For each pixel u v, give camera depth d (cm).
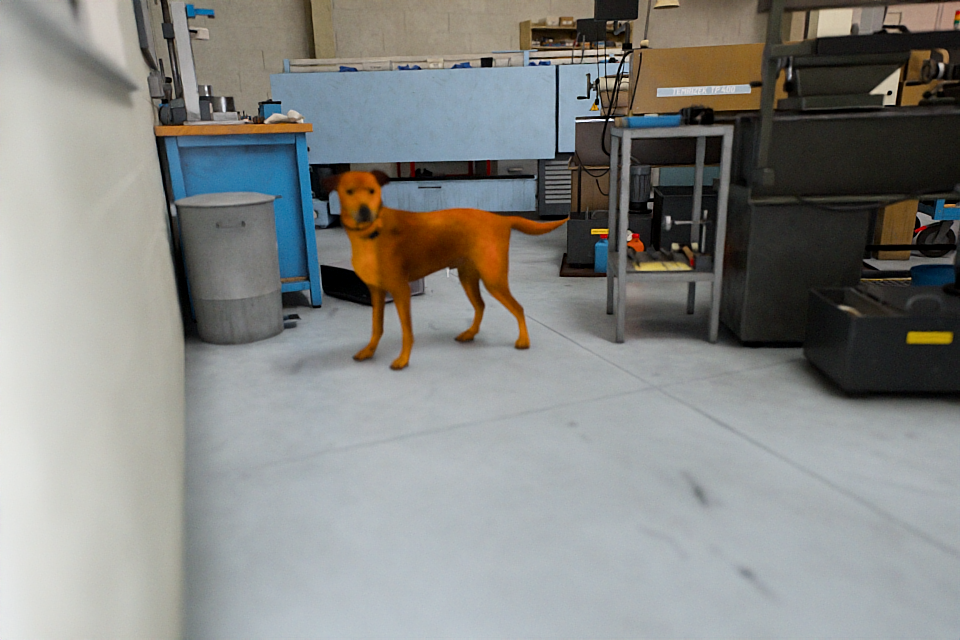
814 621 128.4
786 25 902.2
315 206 605.2
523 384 243.5
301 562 149.0
